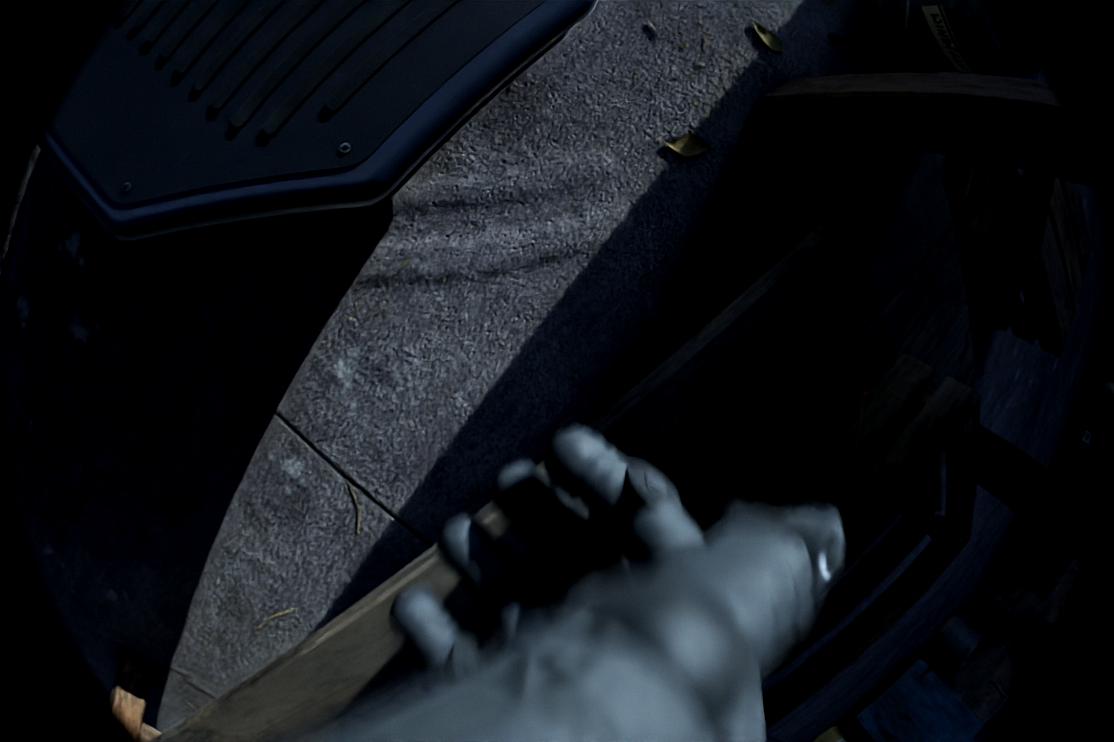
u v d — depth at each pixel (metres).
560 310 0.623
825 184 0.668
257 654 0.678
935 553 0.479
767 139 0.618
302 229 0.502
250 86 0.240
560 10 0.281
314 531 0.630
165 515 0.552
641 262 0.630
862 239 0.446
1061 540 0.441
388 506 0.649
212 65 0.224
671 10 0.520
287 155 0.266
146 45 0.198
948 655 1.670
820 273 0.443
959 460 0.403
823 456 0.413
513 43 0.282
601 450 0.108
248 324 0.516
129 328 0.462
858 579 0.532
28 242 0.360
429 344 0.591
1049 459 1.643
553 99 0.530
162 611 0.596
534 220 0.575
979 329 0.940
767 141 0.619
